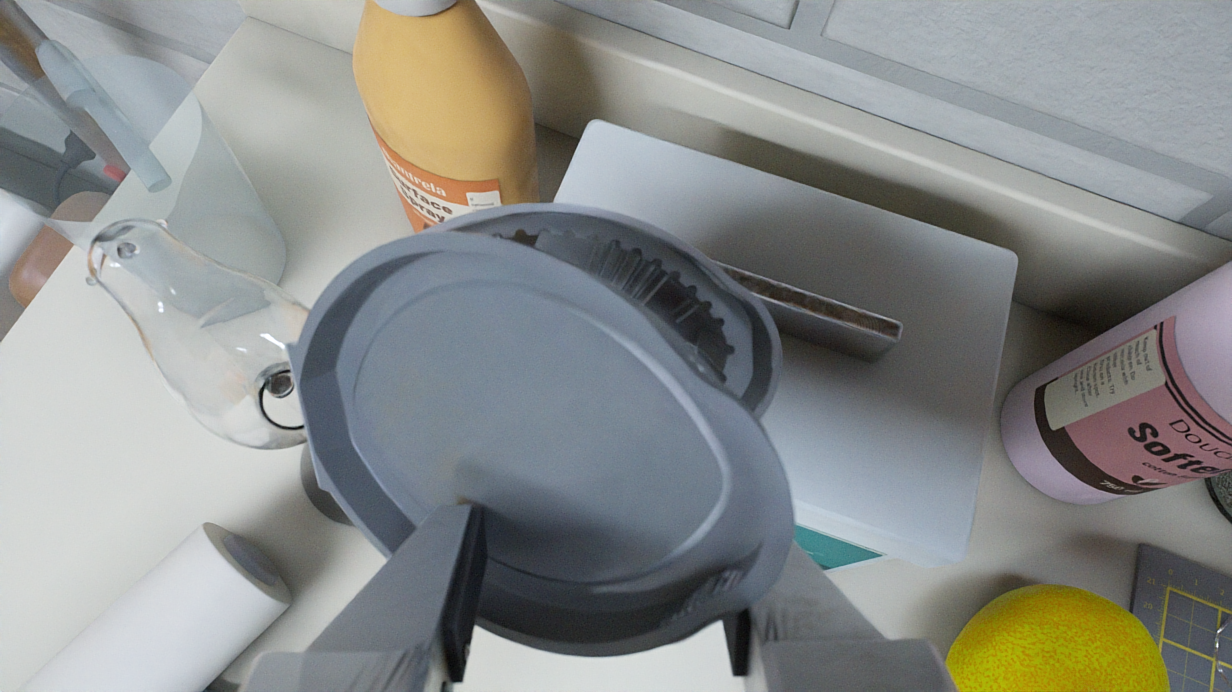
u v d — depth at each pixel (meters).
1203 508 0.378
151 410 0.371
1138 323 0.299
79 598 0.340
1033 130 0.334
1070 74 0.301
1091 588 0.362
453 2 0.244
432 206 0.330
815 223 0.274
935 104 0.340
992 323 0.263
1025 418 0.362
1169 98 0.294
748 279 0.240
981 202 0.354
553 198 0.423
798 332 0.252
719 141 0.388
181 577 0.297
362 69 0.281
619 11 0.363
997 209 0.354
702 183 0.278
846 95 0.355
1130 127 0.312
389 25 0.254
